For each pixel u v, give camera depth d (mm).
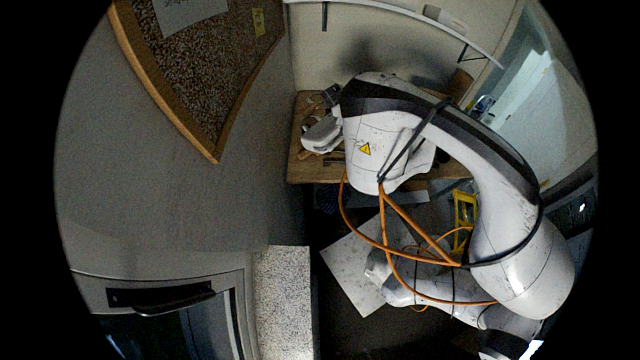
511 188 58
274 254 377
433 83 762
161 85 67
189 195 132
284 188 636
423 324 874
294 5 407
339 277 611
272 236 438
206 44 110
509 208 59
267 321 284
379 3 278
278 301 317
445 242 333
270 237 419
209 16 89
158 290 71
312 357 231
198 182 150
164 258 100
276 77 462
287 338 262
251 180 318
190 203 133
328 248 671
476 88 677
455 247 1115
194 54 98
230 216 223
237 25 157
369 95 136
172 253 117
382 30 518
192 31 78
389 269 440
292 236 755
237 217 246
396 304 276
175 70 80
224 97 183
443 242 334
